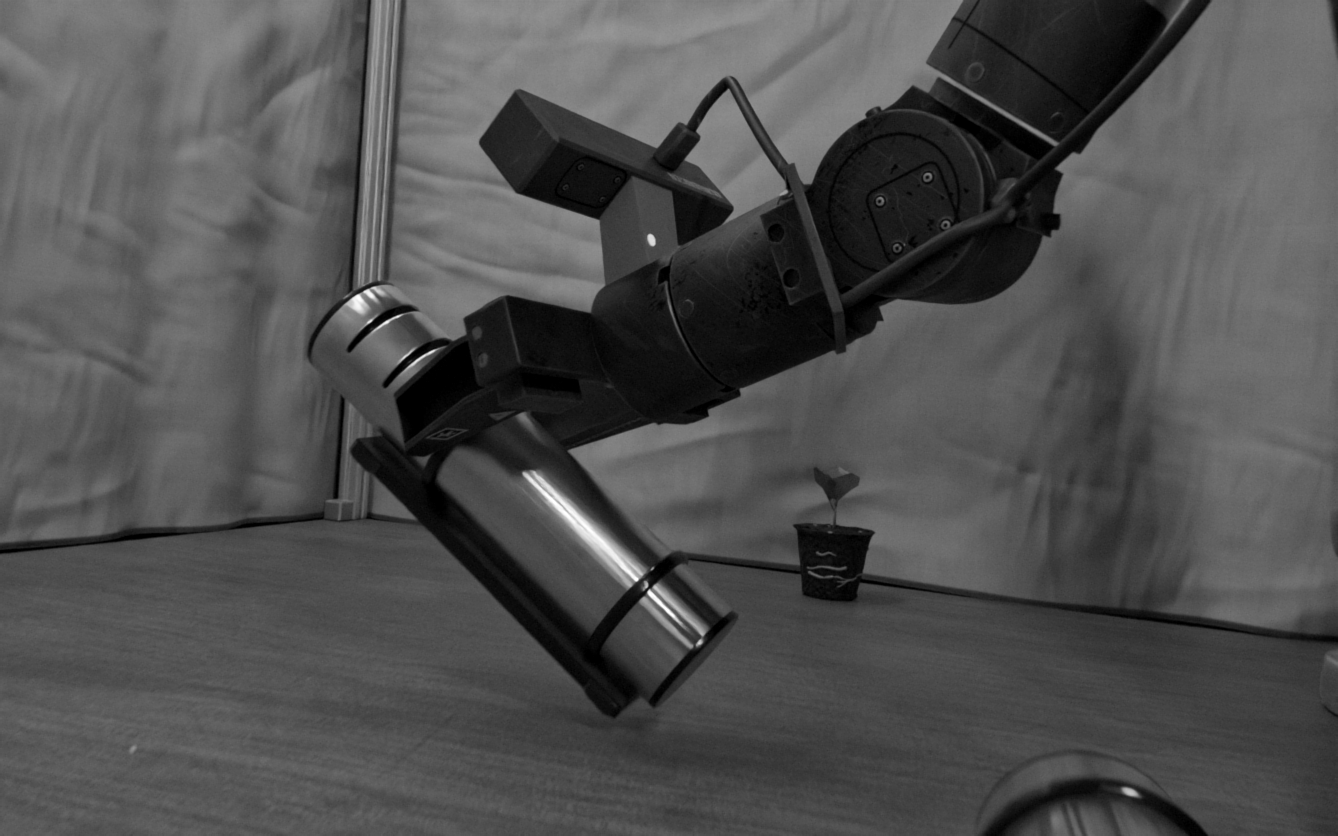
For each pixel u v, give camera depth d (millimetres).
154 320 948
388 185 1142
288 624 658
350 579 811
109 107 881
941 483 954
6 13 802
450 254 1122
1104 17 363
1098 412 908
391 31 1137
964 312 951
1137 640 802
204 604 696
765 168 1016
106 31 874
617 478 1074
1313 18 861
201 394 978
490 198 1120
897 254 382
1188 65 898
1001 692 621
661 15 1065
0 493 826
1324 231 852
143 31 906
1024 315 926
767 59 1017
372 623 675
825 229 395
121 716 470
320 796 399
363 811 388
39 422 848
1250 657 769
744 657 656
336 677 553
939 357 959
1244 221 886
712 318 428
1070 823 243
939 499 955
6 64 806
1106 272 907
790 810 418
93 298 879
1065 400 911
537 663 607
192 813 376
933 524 957
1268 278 874
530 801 408
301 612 692
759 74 1019
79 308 869
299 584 780
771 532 1011
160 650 580
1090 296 909
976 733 538
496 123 445
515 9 1116
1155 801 254
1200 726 580
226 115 981
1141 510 906
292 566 847
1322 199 853
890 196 383
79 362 872
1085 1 361
